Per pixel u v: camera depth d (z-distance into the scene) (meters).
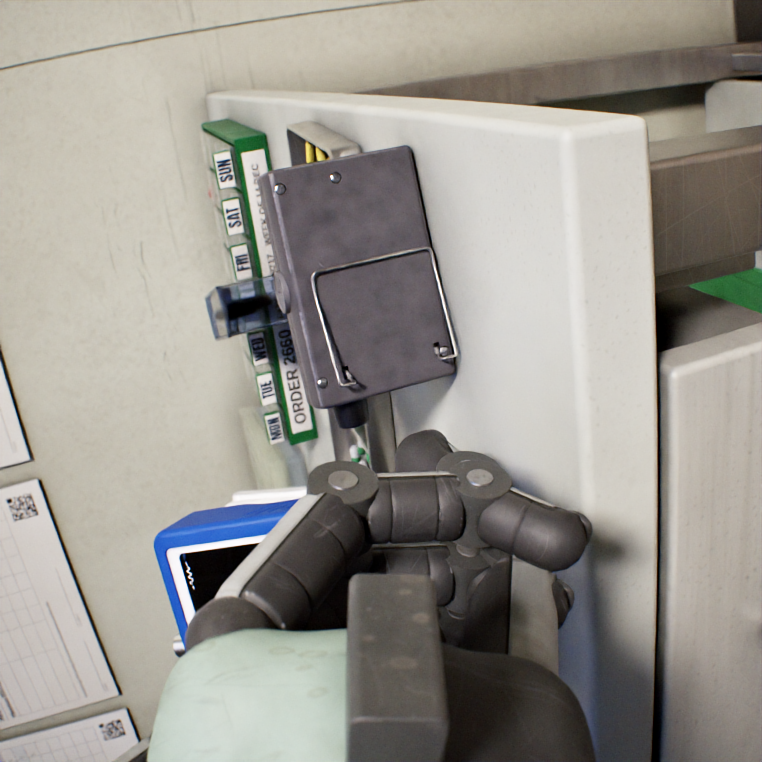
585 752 0.160
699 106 1.010
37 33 0.732
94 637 0.939
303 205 0.318
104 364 0.855
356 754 0.122
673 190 0.282
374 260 0.328
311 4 0.813
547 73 0.862
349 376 0.329
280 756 0.139
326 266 0.324
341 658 0.151
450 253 0.325
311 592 0.182
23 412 0.839
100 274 0.825
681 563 0.297
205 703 0.148
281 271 0.327
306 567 0.183
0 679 0.912
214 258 0.862
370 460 0.463
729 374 0.277
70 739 0.969
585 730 0.164
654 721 0.334
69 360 0.841
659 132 1.002
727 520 0.299
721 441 0.285
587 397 0.259
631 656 0.304
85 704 0.962
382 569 0.218
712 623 0.315
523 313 0.279
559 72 0.866
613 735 0.316
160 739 0.153
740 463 0.292
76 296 0.823
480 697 0.151
